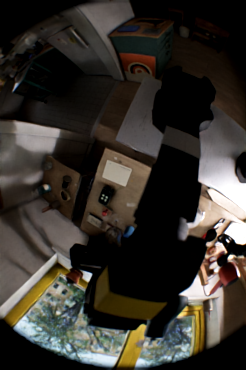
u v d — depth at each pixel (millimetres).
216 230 512
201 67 706
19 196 584
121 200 614
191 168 85
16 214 514
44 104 1428
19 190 572
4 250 248
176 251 56
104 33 261
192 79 109
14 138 386
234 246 247
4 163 376
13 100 1188
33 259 353
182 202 72
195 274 53
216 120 414
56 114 1410
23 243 389
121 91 1122
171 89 125
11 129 329
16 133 378
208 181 507
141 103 500
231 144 418
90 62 743
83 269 139
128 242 87
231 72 504
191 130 103
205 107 120
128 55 581
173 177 77
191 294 433
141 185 568
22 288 164
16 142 415
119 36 311
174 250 56
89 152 1373
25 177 601
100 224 670
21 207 597
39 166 712
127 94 1119
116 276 64
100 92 1180
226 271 215
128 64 731
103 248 150
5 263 194
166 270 52
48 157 710
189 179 78
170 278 50
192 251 58
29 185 668
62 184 675
